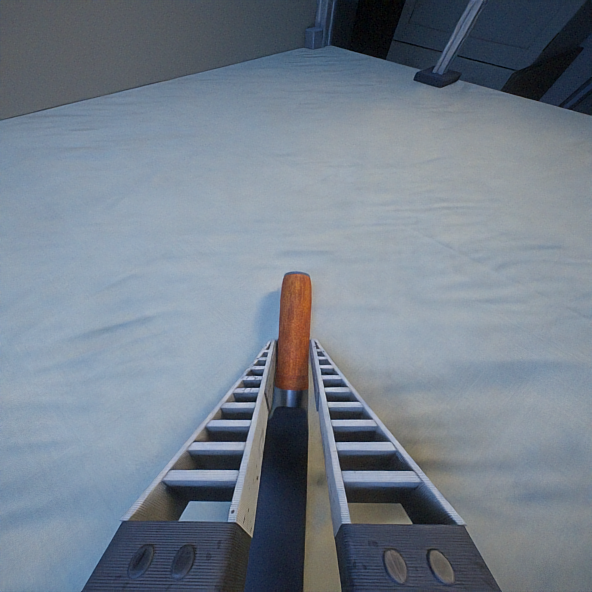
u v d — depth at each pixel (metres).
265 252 0.177
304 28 0.399
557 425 0.121
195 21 0.308
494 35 0.842
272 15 0.355
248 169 0.231
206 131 0.267
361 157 0.245
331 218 0.197
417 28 0.960
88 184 0.216
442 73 0.336
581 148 0.260
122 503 0.103
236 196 0.210
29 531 0.098
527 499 0.106
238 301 0.155
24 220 0.191
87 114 0.284
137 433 0.116
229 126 0.274
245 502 0.052
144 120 0.278
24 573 0.092
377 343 0.142
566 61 0.943
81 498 0.104
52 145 0.248
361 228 0.192
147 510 0.050
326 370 0.100
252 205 0.204
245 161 0.238
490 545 0.098
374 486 0.054
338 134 0.268
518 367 0.136
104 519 0.100
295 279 0.136
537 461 0.113
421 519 0.055
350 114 0.294
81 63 0.276
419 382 0.131
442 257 0.177
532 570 0.094
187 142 0.255
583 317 0.153
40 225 0.188
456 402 0.126
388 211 0.203
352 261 0.174
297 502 0.097
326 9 0.377
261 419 0.077
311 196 0.211
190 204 0.204
